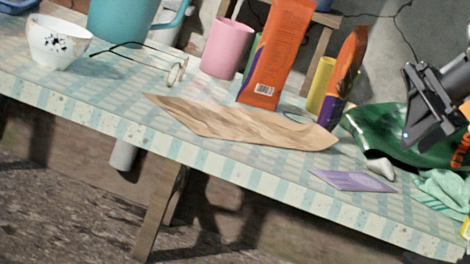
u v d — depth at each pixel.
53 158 3.578
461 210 1.759
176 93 1.860
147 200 3.572
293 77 3.454
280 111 2.006
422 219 1.661
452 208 1.768
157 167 3.549
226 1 3.138
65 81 1.686
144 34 2.071
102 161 3.564
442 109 1.817
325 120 1.858
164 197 3.091
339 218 1.609
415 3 3.372
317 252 3.547
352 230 3.521
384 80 3.426
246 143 1.717
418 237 1.602
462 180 1.838
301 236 3.542
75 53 1.712
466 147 2.035
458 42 3.380
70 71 1.752
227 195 3.542
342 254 3.540
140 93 1.776
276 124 1.891
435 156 2.034
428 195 1.800
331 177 1.690
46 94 1.620
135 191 3.570
